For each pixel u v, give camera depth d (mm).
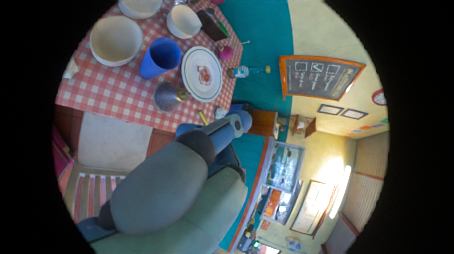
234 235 1220
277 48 539
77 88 92
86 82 106
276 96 1222
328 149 1707
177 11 186
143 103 238
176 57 188
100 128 313
